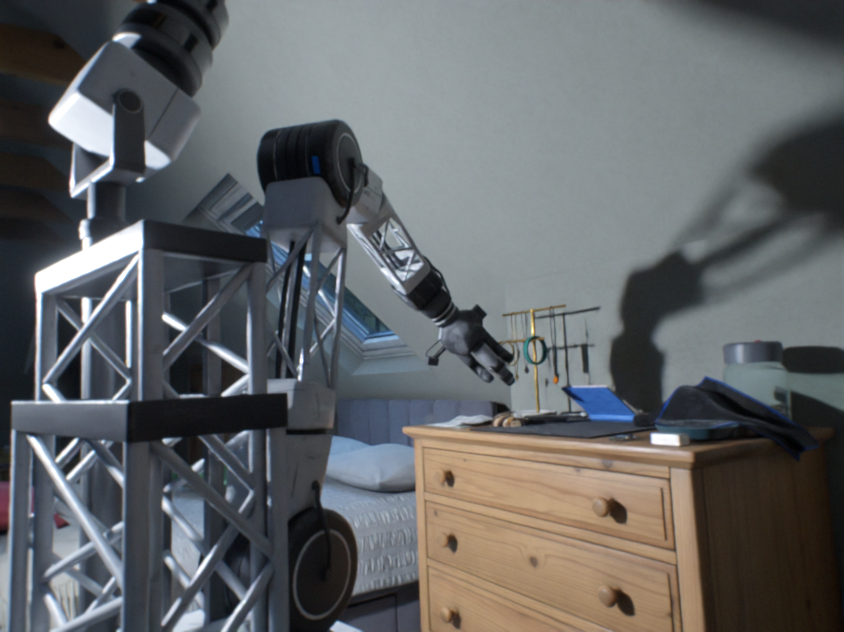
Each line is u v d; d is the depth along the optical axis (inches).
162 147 30.76
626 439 39.68
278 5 57.52
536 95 49.94
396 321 98.26
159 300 18.60
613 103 46.79
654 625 36.22
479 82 51.99
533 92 49.87
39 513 25.21
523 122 52.83
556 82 48.00
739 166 45.36
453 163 61.65
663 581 35.76
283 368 30.71
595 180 53.61
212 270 22.29
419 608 86.72
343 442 119.14
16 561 25.01
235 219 113.78
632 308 58.32
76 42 82.99
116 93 28.88
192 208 106.50
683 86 42.87
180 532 72.53
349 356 131.38
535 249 65.39
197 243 19.61
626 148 49.33
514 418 52.36
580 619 40.98
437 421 108.18
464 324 48.59
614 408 51.70
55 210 150.96
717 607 34.53
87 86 28.50
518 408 71.27
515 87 50.43
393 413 120.71
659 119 45.80
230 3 60.82
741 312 49.59
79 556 21.80
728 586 35.33
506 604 47.19
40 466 25.39
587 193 55.28
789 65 38.30
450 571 53.19
